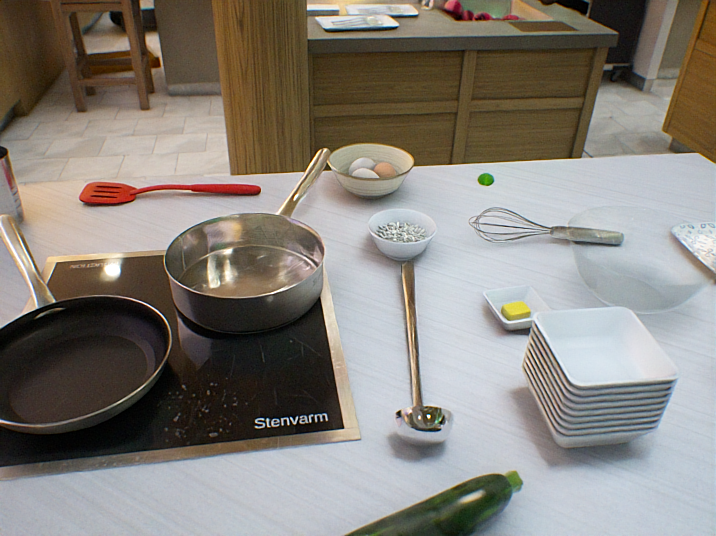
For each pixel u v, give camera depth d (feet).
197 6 13.298
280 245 3.162
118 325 2.605
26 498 1.959
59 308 2.563
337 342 2.604
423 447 2.162
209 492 1.992
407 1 9.188
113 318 2.615
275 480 2.035
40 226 3.369
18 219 3.364
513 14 9.587
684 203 3.761
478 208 3.651
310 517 1.924
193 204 3.617
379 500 1.980
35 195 3.668
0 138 12.043
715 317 2.819
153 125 12.784
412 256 3.105
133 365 2.438
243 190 3.693
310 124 7.850
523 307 2.744
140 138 12.192
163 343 2.468
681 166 4.221
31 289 2.581
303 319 2.728
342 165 3.836
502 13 9.646
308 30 7.538
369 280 3.007
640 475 2.083
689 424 2.277
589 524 1.925
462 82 7.862
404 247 3.018
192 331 2.643
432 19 8.200
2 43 12.081
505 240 3.256
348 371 2.473
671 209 3.692
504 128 8.370
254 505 1.956
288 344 2.587
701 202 3.777
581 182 3.976
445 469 2.086
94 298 2.600
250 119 6.910
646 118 13.766
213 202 3.643
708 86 10.905
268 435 2.180
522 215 3.590
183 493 1.987
